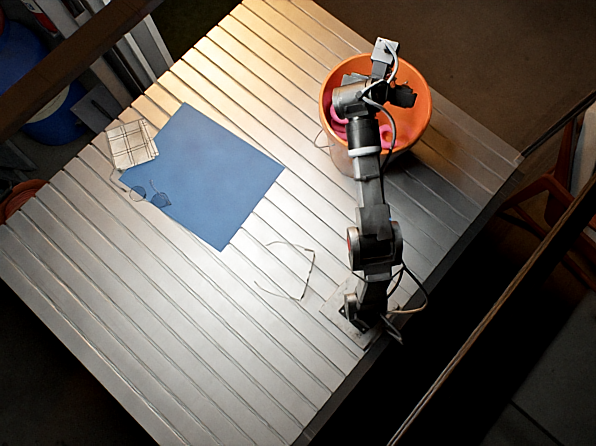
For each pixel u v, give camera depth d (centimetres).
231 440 108.1
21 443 189.1
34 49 180.6
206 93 132.5
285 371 112.0
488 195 123.2
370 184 74.9
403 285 117.1
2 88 176.2
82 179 126.0
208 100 131.9
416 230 120.9
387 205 75.2
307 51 135.7
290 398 110.4
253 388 111.1
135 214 123.2
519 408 189.8
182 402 110.6
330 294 116.8
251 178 125.3
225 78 133.7
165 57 163.1
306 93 132.4
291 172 127.0
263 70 134.3
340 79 107.6
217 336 114.4
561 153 153.3
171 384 111.6
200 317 115.7
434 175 124.9
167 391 111.6
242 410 109.8
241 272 118.6
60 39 230.7
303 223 121.8
